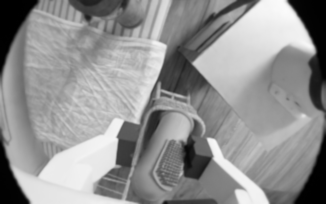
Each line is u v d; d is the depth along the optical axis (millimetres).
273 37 289
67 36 335
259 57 311
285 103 343
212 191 64
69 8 309
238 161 1579
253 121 382
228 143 1481
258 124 385
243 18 280
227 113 1337
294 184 1743
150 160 64
